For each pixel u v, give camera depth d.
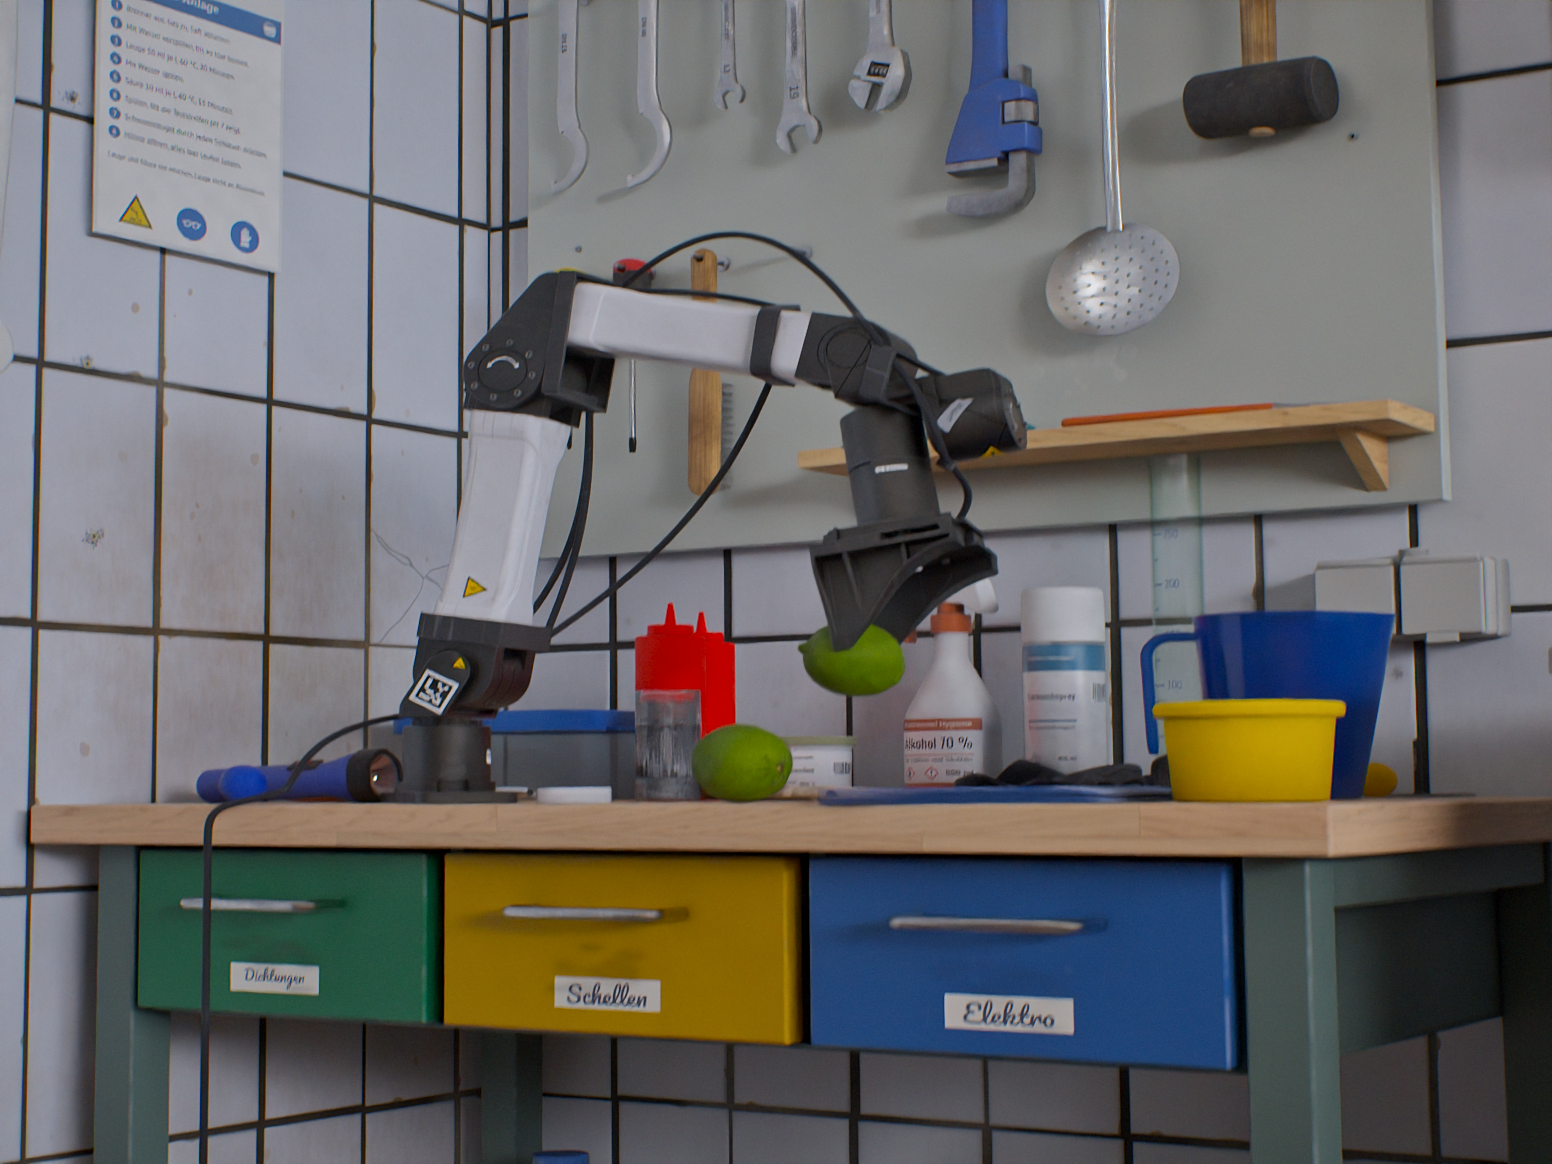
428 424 2.400
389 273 2.369
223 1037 2.133
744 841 1.604
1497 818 1.635
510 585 1.844
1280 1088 1.445
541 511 1.867
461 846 1.727
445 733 1.839
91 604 2.045
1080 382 2.100
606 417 2.358
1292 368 2.002
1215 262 2.045
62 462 2.031
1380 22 1.987
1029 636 2.016
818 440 2.232
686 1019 1.660
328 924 1.831
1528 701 1.912
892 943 1.583
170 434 2.129
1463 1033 1.916
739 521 2.269
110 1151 1.934
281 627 2.221
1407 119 1.969
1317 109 1.955
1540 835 1.707
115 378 2.085
